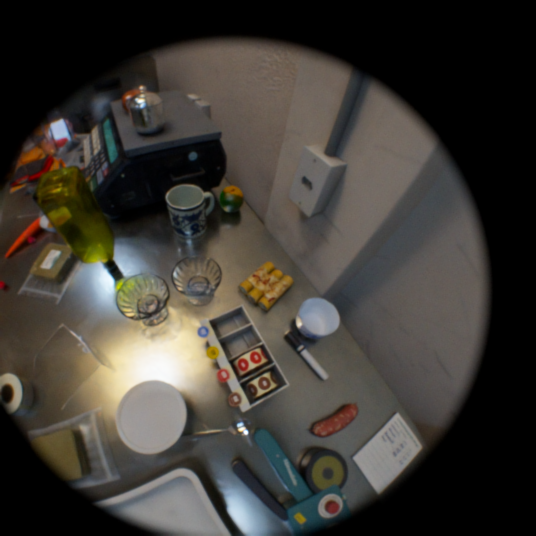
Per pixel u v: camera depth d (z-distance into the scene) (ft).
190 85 3.104
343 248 1.504
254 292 1.786
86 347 1.437
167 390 1.257
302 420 1.429
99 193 1.886
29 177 2.504
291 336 1.660
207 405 1.450
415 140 0.822
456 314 1.224
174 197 2.028
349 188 1.263
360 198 1.226
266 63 1.689
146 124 1.691
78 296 1.786
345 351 1.680
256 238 2.202
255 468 1.277
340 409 1.470
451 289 1.209
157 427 1.157
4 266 1.891
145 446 1.105
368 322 1.984
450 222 1.077
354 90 0.892
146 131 1.754
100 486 1.152
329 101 1.101
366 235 1.295
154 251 2.056
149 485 1.037
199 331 1.500
